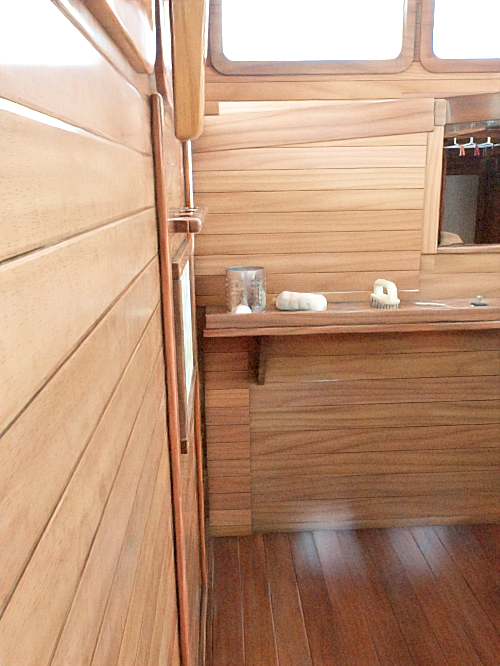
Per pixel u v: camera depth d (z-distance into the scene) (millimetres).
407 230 1879
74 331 348
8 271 243
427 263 1921
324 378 2002
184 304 1241
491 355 2008
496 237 6432
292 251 1879
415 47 2174
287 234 1866
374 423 2050
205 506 2100
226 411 2002
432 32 2151
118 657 452
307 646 1610
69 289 339
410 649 1593
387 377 2011
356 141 1806
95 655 377
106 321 443
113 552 445
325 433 2051
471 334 1987
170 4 737
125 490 504
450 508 2145
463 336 1987
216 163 1803
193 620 1341
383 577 1883
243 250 1872
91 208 403
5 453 234
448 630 1657
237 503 2089
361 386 2015
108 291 455
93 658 371
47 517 286
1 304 234
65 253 333
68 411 329
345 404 2028
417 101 1781
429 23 2143
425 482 2115
